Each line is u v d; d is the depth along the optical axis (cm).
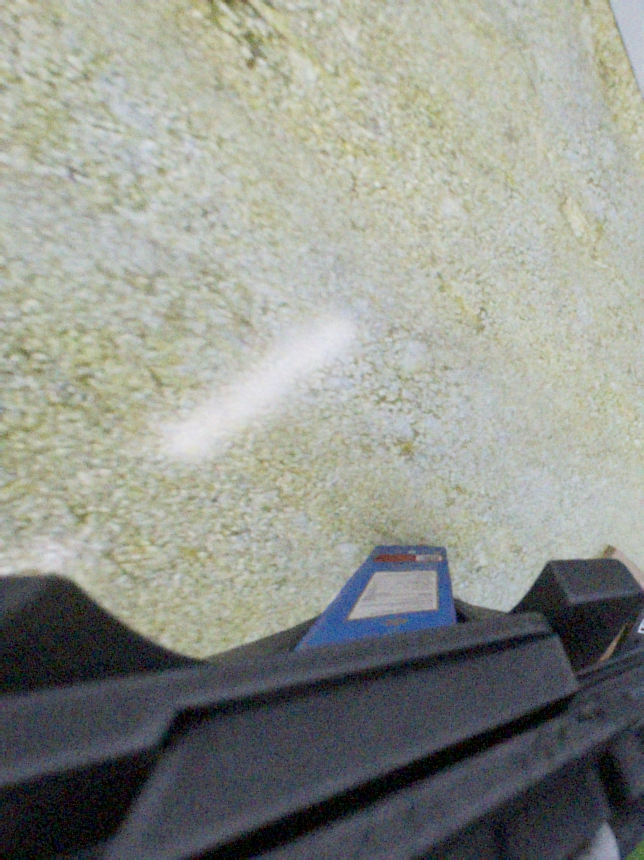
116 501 9.8
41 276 8.4
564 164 16.8
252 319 10.9
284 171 10.7
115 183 8.8
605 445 22.2
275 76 10.3
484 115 14.1
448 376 15.1
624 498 24.4
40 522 9.0
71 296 8.7
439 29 12.6
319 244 11.6
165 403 10.0
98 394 9.2
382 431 13.8
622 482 24.0
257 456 11.5
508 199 15.4
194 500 10.7
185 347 10.1
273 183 10.6
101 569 9.8
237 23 9.6
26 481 8.8
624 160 19.2
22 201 8.1
